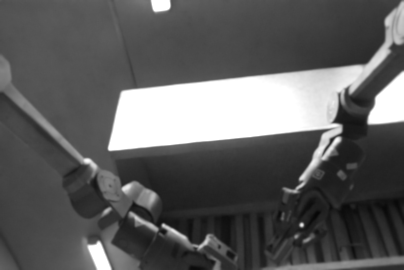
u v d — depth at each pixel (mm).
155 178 2667
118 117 2230
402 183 2672
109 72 2979
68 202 3608
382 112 2031
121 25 2802
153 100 2285
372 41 2845
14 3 2730
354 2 2710
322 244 2526
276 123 2066
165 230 857
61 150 807
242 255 2537
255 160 2589
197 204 2776
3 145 3308
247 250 2601
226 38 2843
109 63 2944
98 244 3789
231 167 2618
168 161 2598
